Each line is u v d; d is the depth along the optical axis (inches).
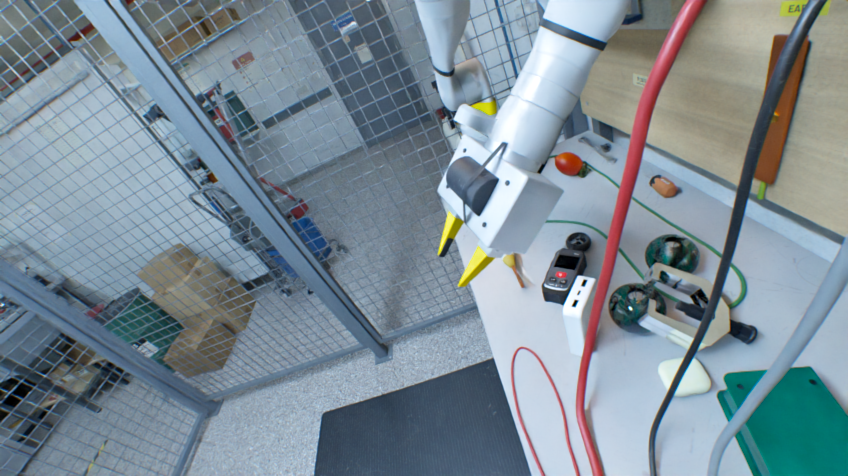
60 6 121.03
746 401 8.75
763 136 5.96
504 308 22.24
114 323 74.77
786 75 5.27
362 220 114.19
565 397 16.06
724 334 13.72
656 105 23.29
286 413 60.88
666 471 12.06
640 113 8.41
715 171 20.23
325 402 59.60
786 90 13.44
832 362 12.26
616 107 28.62
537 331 19.80
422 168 129.23
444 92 26.07
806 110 13.37
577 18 10.82
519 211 12.94
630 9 19.43
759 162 16.25
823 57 11.92
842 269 5.21
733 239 7.52
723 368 13.95
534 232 14.05
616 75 26.51
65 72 61.47
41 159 71.38
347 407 56.75
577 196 28.40
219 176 39.69
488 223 13.60
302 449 53.34
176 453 62.90
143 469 62.68
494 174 13.73
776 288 15.52
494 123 13.77
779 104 14.00
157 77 32.19
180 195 81.43
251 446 57.61
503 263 25.70
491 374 51.36
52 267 88.37
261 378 64.34
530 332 19.95
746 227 18.98
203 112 35.37
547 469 13.88
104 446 73.21
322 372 65.97
